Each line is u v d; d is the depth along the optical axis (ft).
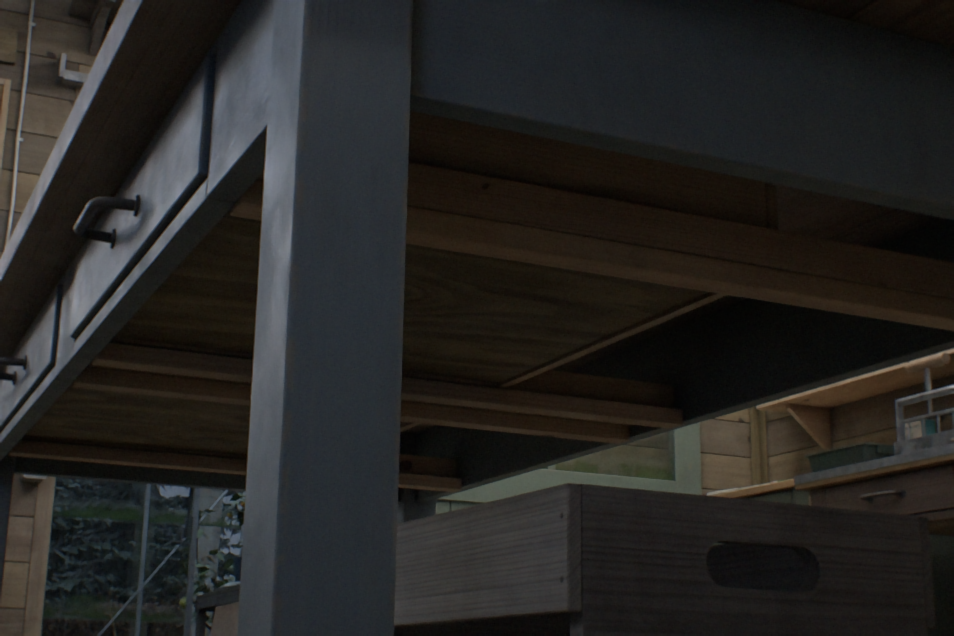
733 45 3.017
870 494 10.820
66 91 13.027
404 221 2.489
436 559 3.538
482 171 3.560
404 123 2.534
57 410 6.059
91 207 3.874
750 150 2.968
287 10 2.609
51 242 4.877
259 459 2.402
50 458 6.788
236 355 4.964
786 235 3.868
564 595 2.960
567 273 3.980
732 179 3.904
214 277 4.076
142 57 3.441
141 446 6.913
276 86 2.612
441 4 2.719
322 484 2.307
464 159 3.545
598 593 2.982
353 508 2.320
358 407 2.366
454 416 5.723
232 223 3.604
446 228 3.419
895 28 3.228
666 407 5.751
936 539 12.415
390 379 2.404
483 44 2.739
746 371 5.344
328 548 2.286
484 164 3.567
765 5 3.084
